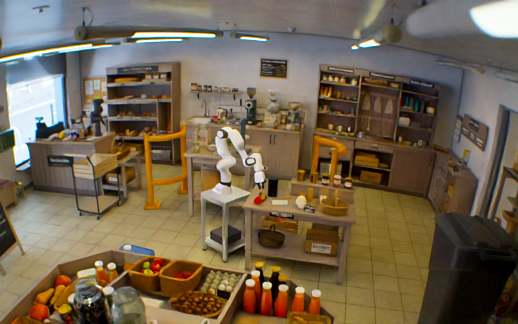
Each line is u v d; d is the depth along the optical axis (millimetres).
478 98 4689
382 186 6313
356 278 4038
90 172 4647
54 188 5761
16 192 5668
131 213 5165
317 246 3929
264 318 2255
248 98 6431
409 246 4703
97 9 1576
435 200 5671
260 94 6353
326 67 5655
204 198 4043
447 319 2667
